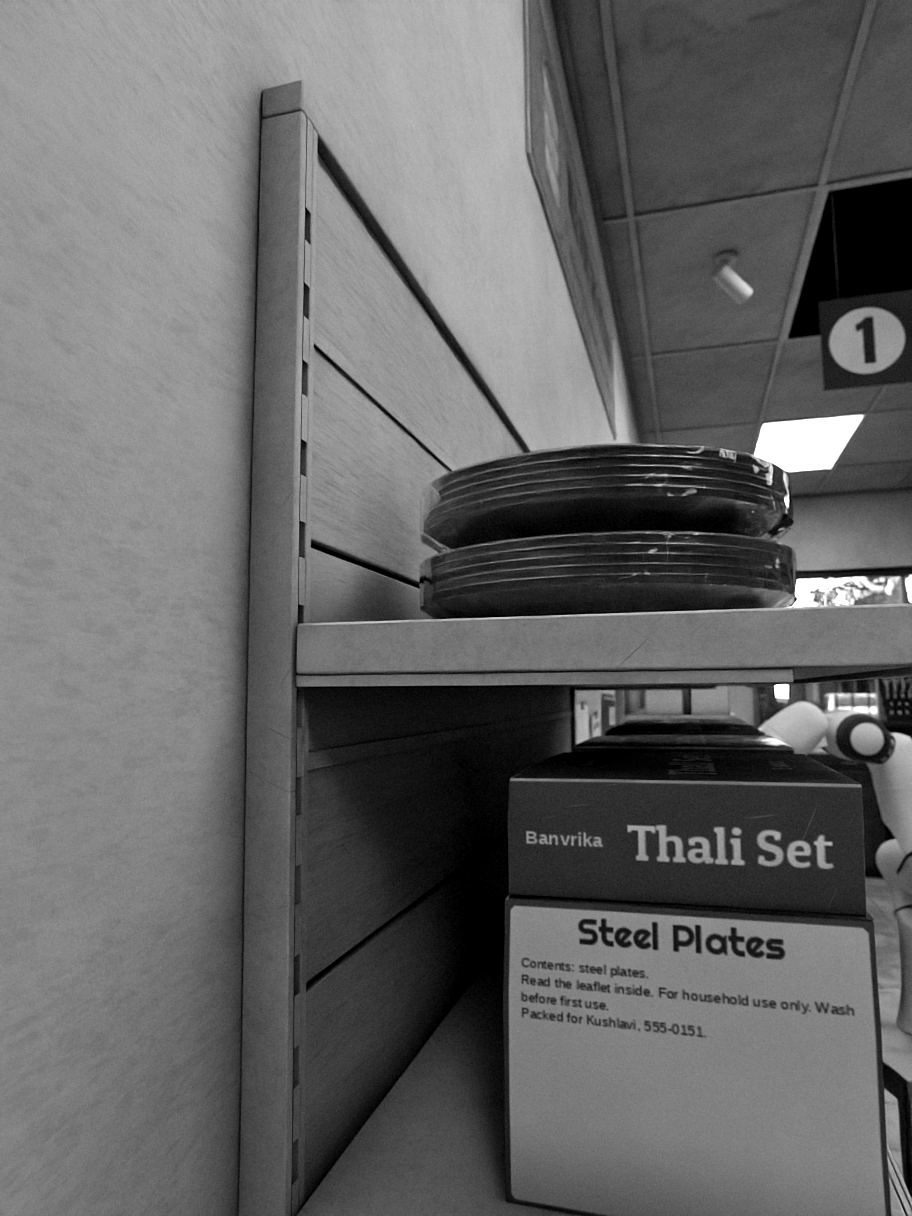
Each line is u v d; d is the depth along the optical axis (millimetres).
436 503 558
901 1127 1508
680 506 481
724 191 2643
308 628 468
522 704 1145
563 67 2078
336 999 526
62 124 345
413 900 676
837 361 2541
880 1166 402
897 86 2186
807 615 391
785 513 538
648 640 412
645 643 412
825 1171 408
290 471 481
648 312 3502
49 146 338
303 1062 462
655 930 443
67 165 347
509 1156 454
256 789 466
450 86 974
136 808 377
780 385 4339
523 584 488
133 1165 365
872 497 6603
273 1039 448
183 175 431
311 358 507
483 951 891
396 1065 624
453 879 790
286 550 476
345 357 573
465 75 1050
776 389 4397
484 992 773
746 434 5168
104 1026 350
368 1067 572
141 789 381
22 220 322
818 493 6687
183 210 430
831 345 2551
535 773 499
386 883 619
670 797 452
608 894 457
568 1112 446
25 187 324
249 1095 449
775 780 443
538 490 486
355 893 562
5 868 303
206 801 432
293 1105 449
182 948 406
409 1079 598
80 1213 333
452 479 539
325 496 539
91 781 349
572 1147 444
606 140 2393
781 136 2378
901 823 1723
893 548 6519
